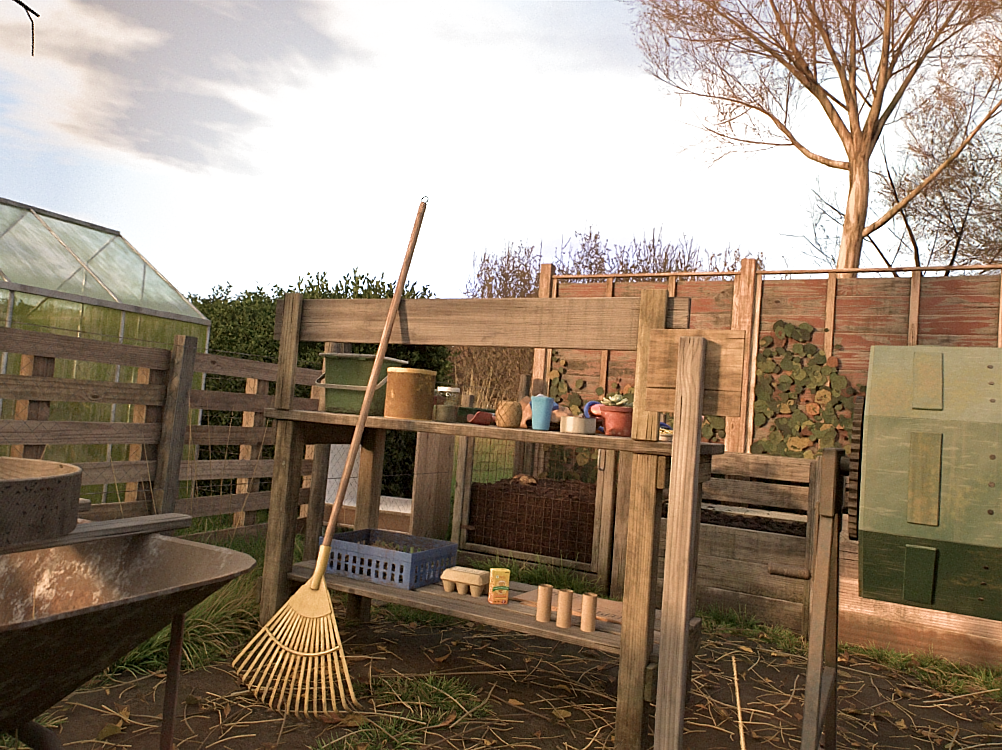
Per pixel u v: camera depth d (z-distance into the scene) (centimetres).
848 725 231.1
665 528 359.2
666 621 153.8
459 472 415.1
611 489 373.8
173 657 99.1
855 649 314.2
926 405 146.0
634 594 196.3
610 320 205.4
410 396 242.5
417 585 249.0
